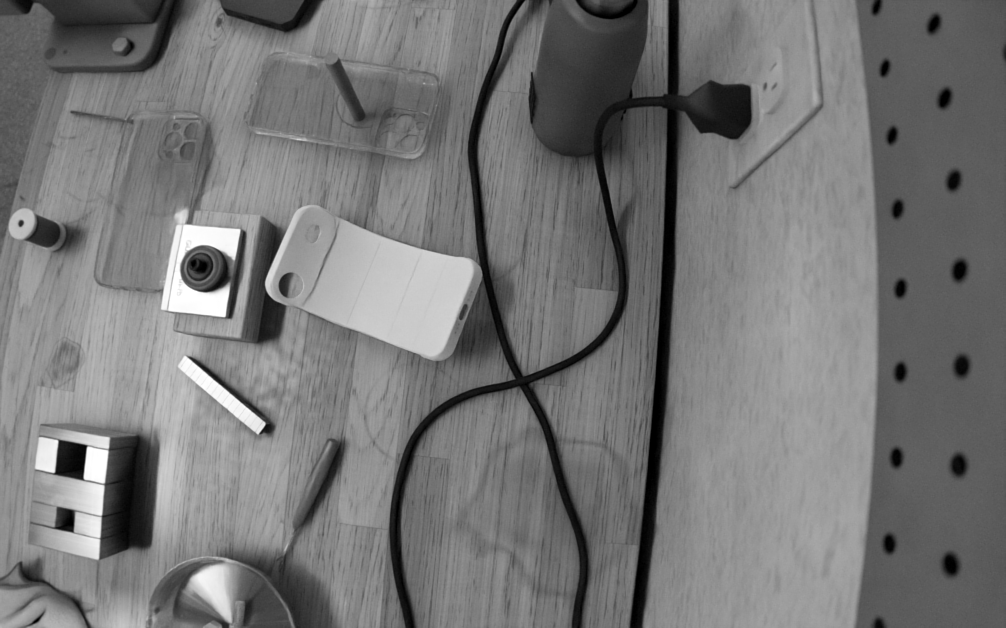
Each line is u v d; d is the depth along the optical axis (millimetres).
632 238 470
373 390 449
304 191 472
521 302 461
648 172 478
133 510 431
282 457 440
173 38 494
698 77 454
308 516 434
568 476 442
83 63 475
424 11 499
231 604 411
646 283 464
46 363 447
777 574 246
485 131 482
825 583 206
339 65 398
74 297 456
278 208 470
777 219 294
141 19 472
